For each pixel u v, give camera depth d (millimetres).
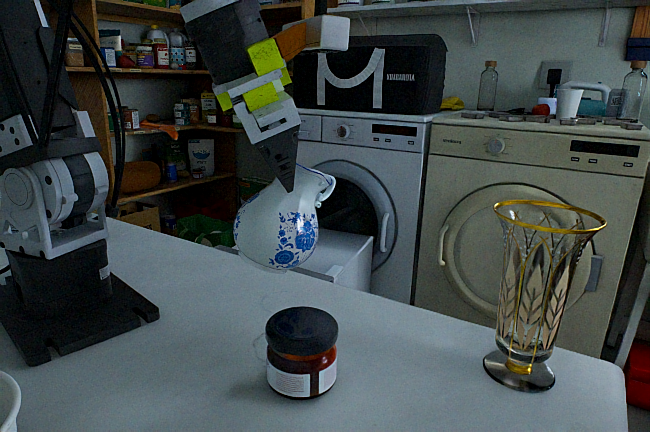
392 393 370
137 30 2662
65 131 461
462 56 2113
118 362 401
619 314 1867
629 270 1815
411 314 497
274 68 308
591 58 1842
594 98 1872
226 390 369
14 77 397
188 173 2845
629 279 1815
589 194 1393
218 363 404
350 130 1784
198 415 340
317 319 371
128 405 348
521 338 367
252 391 369
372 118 1725
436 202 1671
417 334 458
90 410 342
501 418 344
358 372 396
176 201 3082
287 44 365
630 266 1815
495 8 1895
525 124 1443
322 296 534
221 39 321
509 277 365
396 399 363
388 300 528
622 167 1325
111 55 2166
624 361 1580
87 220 496
